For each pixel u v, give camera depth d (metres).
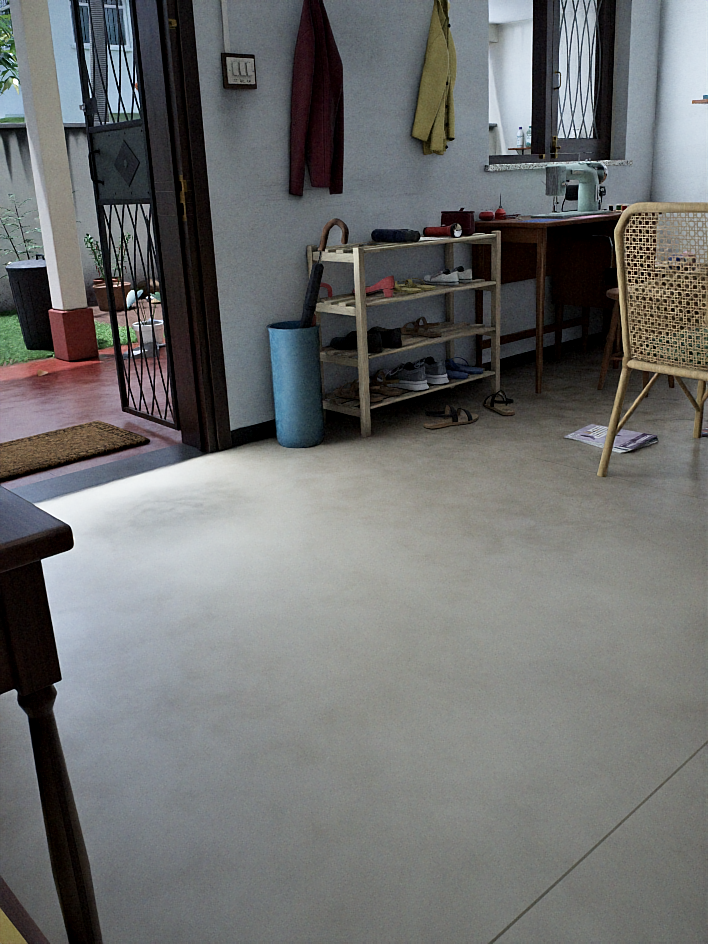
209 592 2.213
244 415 3.418
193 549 2.476
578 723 1.624
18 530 0.679
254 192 3.234
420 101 3.626
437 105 3.637
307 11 3.116
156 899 1.265
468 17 3.786
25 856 1.357
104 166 3.480
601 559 2.292
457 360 4.212
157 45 2.942
